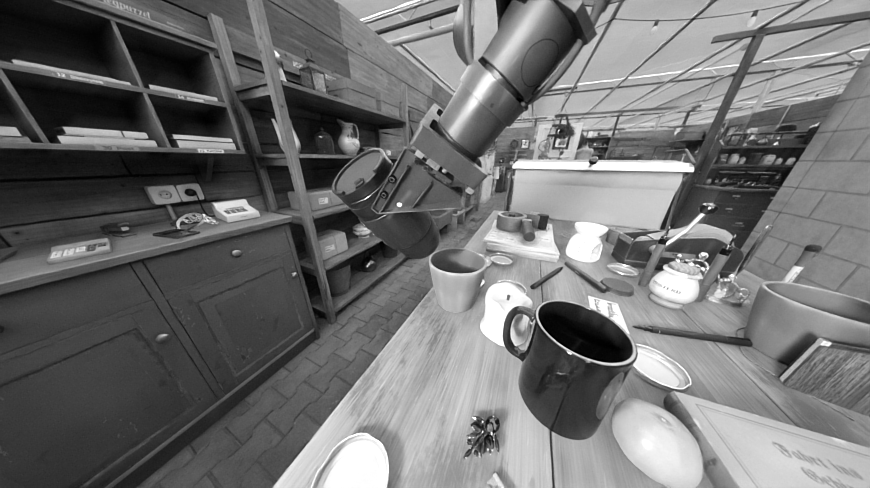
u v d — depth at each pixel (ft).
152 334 2.428
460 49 0.653
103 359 2.156
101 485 2.274
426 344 1.032
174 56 2.913
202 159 3.294
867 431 0.708
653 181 2.165
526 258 1.945
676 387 0.838
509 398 0.800
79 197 2.586
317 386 3.683
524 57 0.453
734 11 8.108
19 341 1.764
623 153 21.664
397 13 7.848
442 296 1.208
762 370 0.913
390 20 8.755
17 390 1.794
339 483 0.586
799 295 1.009
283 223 3.483
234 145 3.215
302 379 3.798
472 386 0.842
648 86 16.293
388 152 6.512
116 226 2.530
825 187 4.698
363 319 5.234
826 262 4.481
